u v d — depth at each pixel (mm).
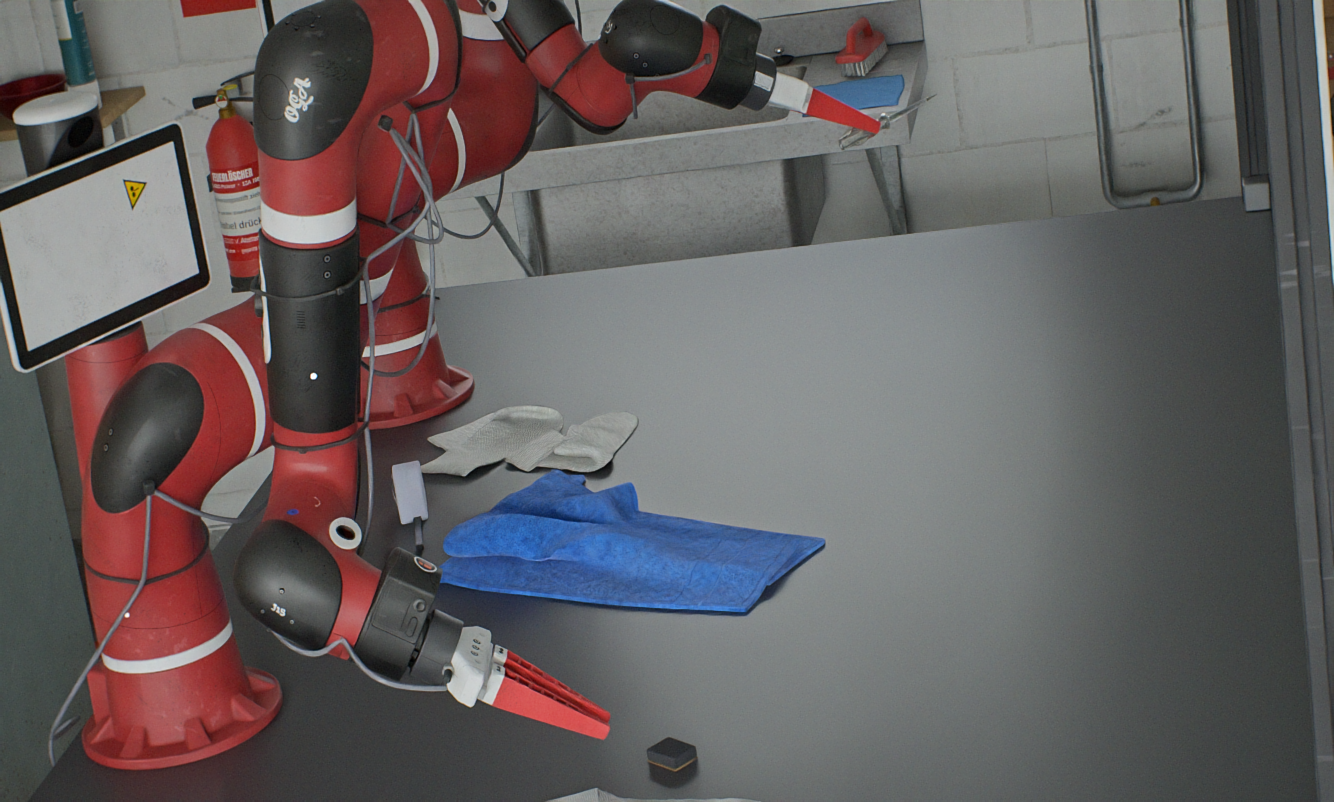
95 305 2737
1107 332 3547
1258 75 3888
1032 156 5231
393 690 2894
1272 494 2990
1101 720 2576
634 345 3809
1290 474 3032
